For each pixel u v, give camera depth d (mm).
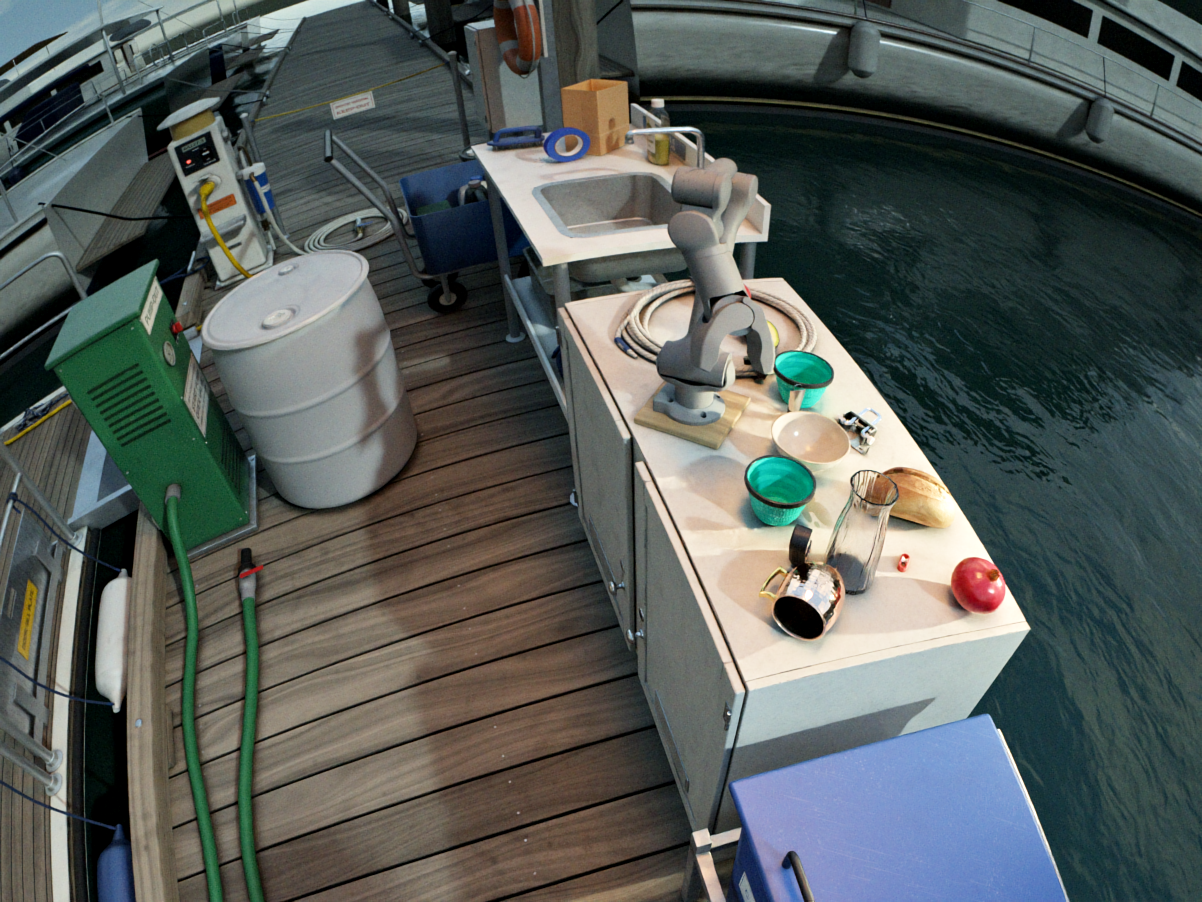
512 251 2117
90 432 2422
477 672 2007
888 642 1107
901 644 1106
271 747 1981
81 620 2186
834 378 1256
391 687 2007
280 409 1712
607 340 1294
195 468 1849
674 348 1091
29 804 1985
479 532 2122
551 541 2103
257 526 2165
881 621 1116
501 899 1877
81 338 1233
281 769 1964
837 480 1187
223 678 2044
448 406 2271
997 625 1113
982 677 1252
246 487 2162
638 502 1287
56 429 2469
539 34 1424
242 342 1468
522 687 1992
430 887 1875
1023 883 1135
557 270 1334
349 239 2676
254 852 1891
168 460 1772
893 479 1103
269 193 2256
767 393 1244
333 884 1887
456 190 2102
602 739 1953
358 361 1697
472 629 2040
